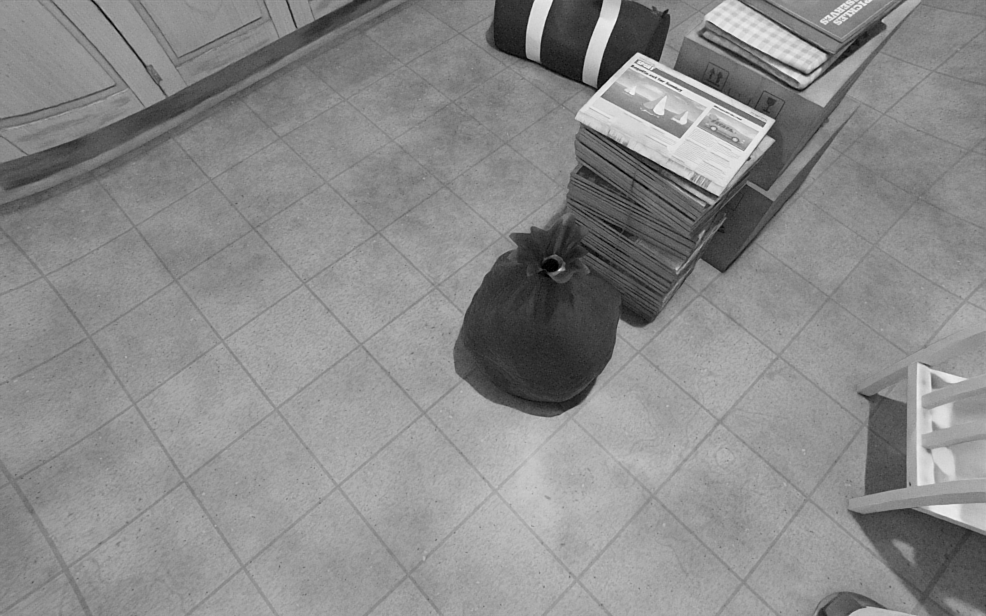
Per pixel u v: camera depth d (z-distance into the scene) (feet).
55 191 4.707
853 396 3.903
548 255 3.090
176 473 3.622
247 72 5.223
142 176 4.801
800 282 4.340
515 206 4.671
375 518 3.507
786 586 3.333
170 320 4.147
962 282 4.348
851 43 3.093
